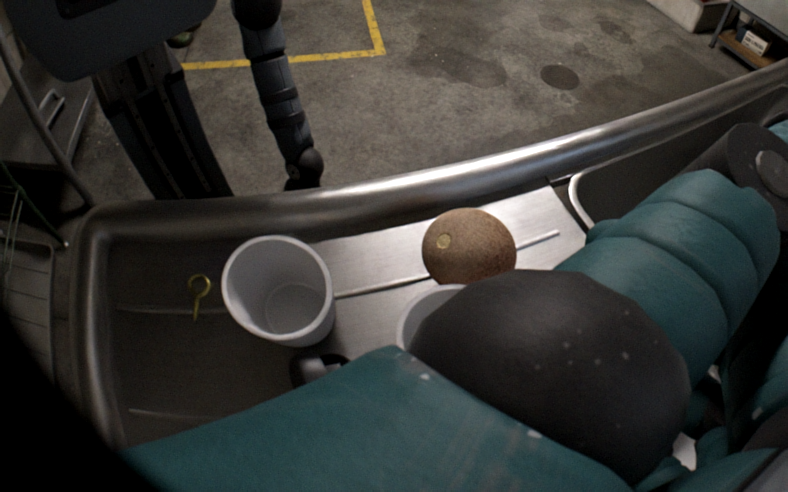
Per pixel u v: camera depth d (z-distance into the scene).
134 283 0.122
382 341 0.188
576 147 0.396
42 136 0.383
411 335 0.185
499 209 0.326
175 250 0.169
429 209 0.306
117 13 0.171
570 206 0.353
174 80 0.354
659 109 0.486
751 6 2.462
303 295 0.194
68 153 0.487
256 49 0.447
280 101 0.461
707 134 0.539
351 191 0.275
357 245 0.252
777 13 2.301
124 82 0.275
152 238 0.160
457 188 0.320
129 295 0.111
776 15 2.308
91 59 0.153
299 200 0.248
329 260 0.231
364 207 0.272
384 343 0.187
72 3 0.131
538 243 0.303
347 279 0.222
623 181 0.458
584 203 0.433
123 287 0.112
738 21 3.163
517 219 0.321
